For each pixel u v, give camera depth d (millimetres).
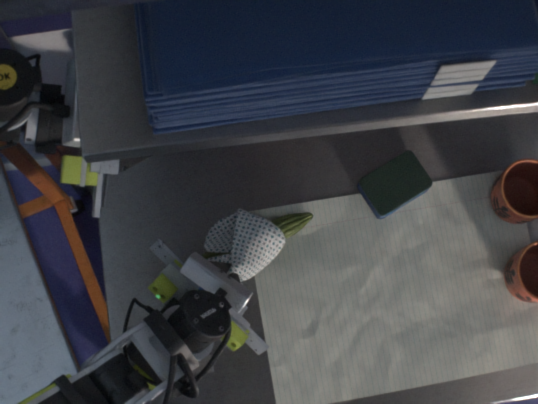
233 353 1242
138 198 1285
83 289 2151
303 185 1295
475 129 1320
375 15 731
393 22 731
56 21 1197
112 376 962
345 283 1266
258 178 1296
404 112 819
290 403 1228
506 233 1287
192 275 1063
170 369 952
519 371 1246
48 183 1830
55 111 846
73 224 1978
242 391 1231
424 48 728
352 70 725
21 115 830
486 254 1280
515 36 733
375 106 820
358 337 1250
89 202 2196
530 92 827
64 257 2166
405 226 1286
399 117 819
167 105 744
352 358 1244
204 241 1274
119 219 1278
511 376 1244
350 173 1301
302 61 721
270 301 1258
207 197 1288
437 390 1238
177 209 1283
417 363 1244
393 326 1255
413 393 1236
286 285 1263
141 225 1277
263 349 1144
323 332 1251
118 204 1282
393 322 1256
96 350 2120
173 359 954
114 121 810
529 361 1248
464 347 1251
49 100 901
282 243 1241
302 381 1235
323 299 1260
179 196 1287
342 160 1305
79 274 2158
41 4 484
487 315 1261
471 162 1309
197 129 811
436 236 1284
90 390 940
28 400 882
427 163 1307
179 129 805
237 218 1244
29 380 1241
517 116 1327
